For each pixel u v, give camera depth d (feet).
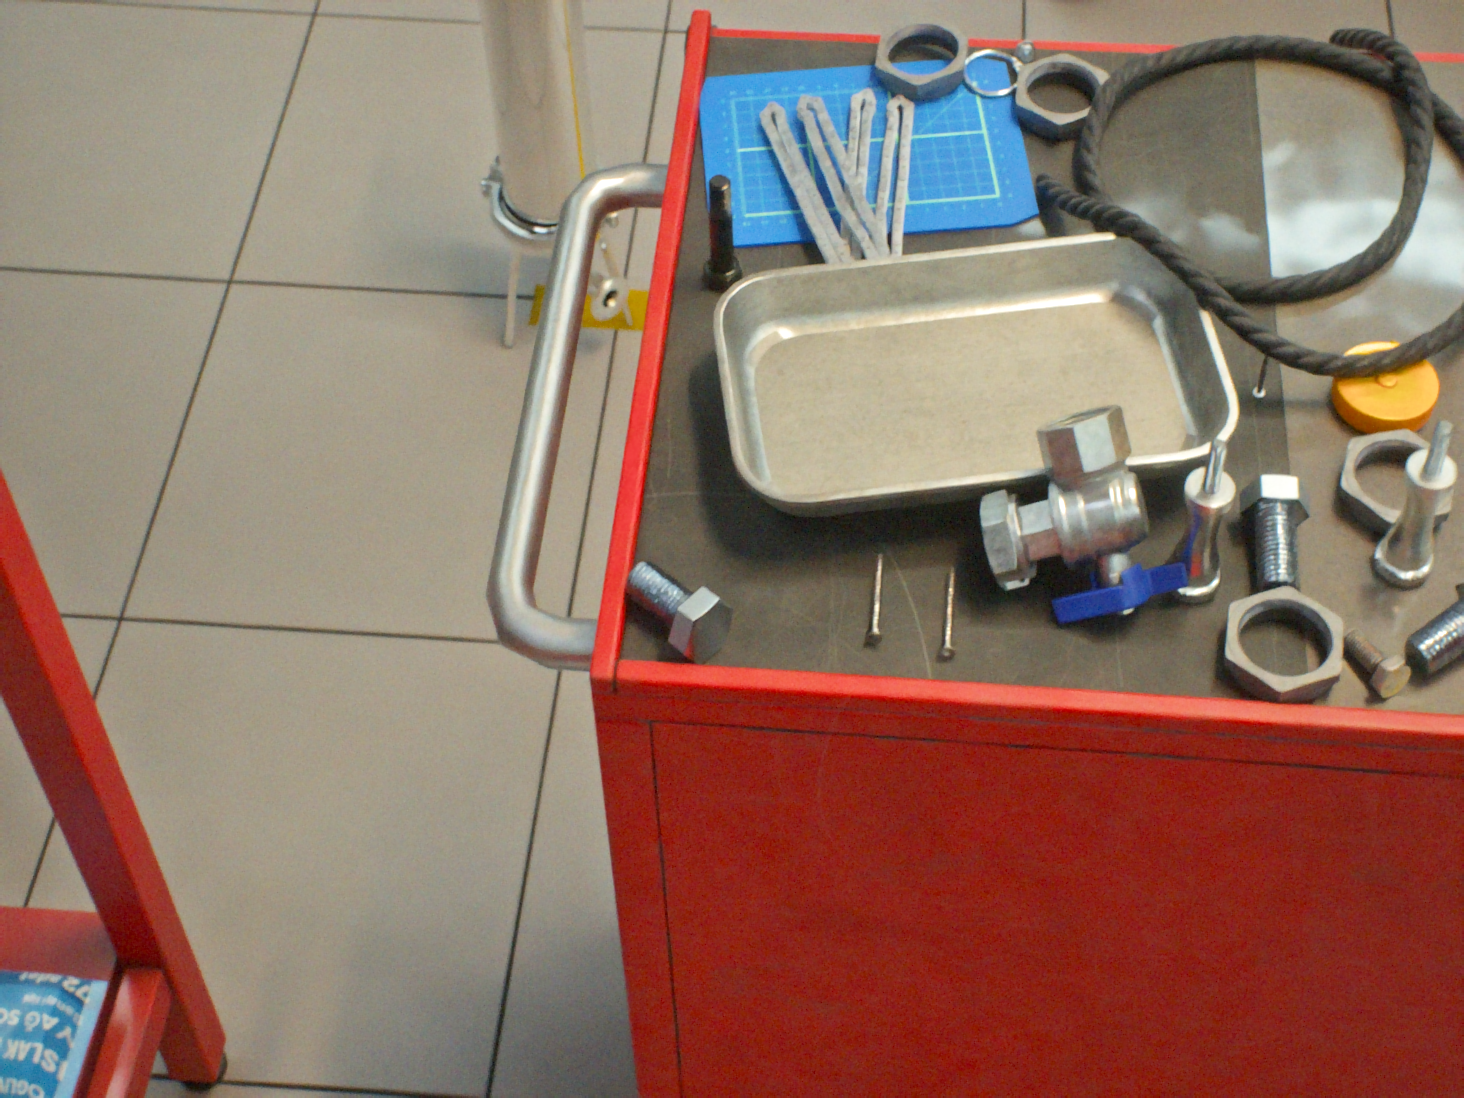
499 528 3.662
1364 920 3.489
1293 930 3.530
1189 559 3.262
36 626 4.593
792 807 3.410
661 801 3.432
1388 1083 3.858
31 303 7.952
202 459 7.472
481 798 6.607
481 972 6.249
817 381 3.548
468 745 6.726
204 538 7.258
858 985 3.791
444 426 7.542
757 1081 4.083
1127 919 3.555
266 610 7.067
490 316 7.865
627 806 3.451
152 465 7.462
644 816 3.468
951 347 3.588
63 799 5.017
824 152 3.879
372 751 6.721
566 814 6.565
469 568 7.154
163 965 5.546
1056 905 3.544
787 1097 4.118
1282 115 3.980
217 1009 6.200
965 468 3.427
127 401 7.647
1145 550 3.374
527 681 6.869
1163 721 3.159
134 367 7.746
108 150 8.455
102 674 6.934
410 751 6.718
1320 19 8.778
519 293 7.935
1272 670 3.230
